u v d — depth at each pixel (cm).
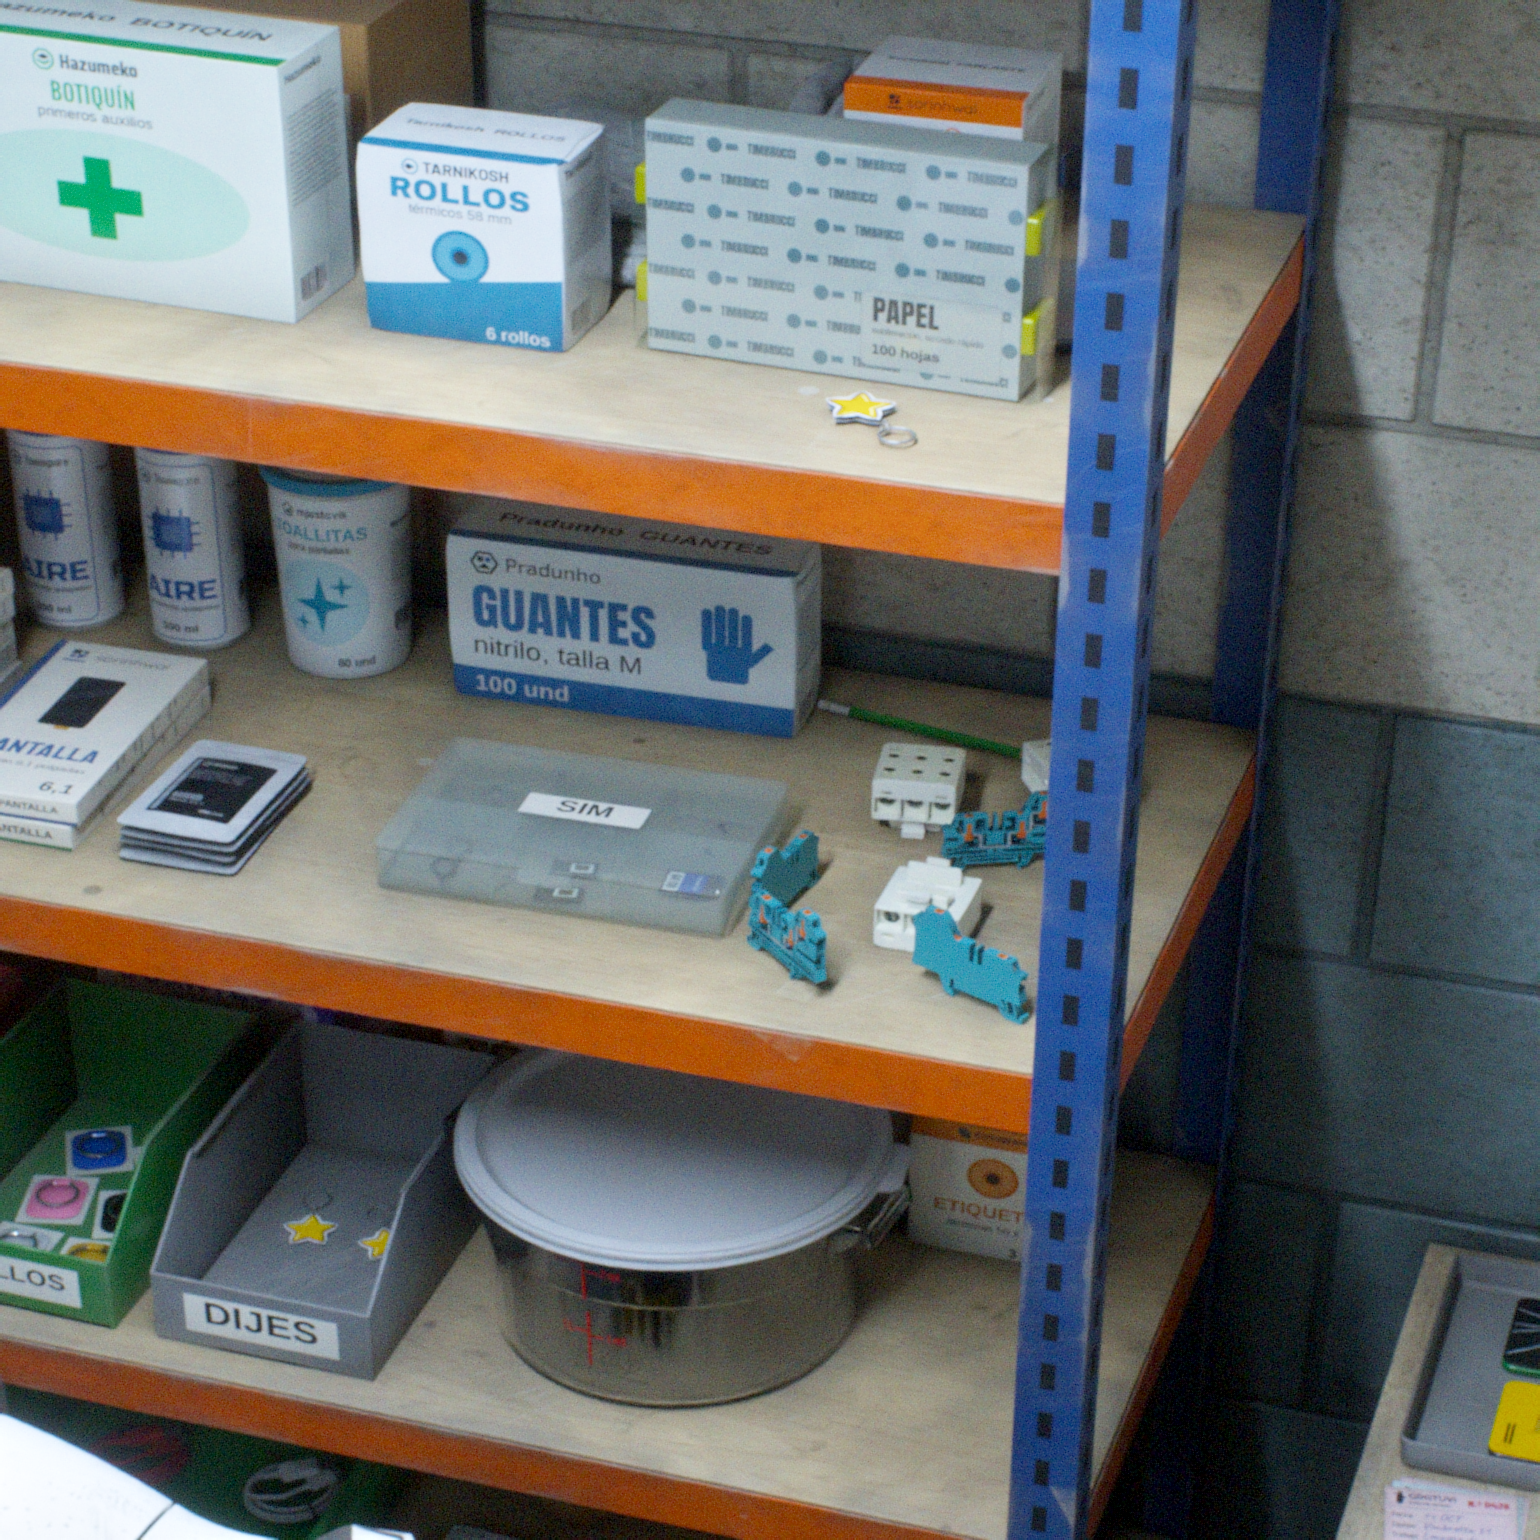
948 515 178.6
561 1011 202.7
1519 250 207.0
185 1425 275.2
